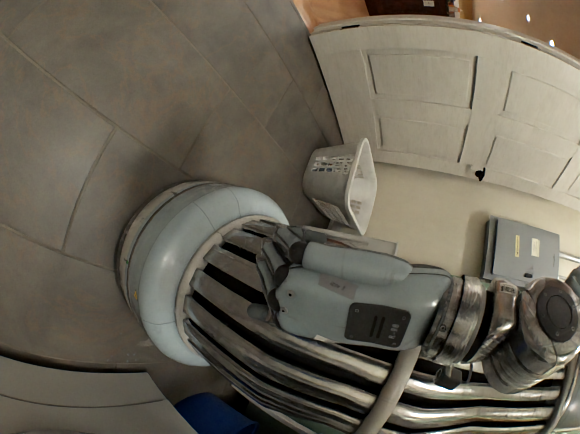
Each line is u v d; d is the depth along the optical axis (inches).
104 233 13.74
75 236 11.24
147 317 10.68
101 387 9.84
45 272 8.53
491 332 2.71
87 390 8.10
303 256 5.31
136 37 10.74
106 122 11.85
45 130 7.15
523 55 11.86
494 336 2.66
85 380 8.99
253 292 10.94
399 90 33.48
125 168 14.57
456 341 3.18
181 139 18.82
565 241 22.89
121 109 12.63
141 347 17.36
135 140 14.76
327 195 37.38
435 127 36.03
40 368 5.15
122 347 15.18
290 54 29.03
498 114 24.26
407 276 4.58
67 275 10.53
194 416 19.90
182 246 11.99
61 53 5.56
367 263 4.89
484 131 29.00
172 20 12.65
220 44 18.53
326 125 44.82
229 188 15.85
